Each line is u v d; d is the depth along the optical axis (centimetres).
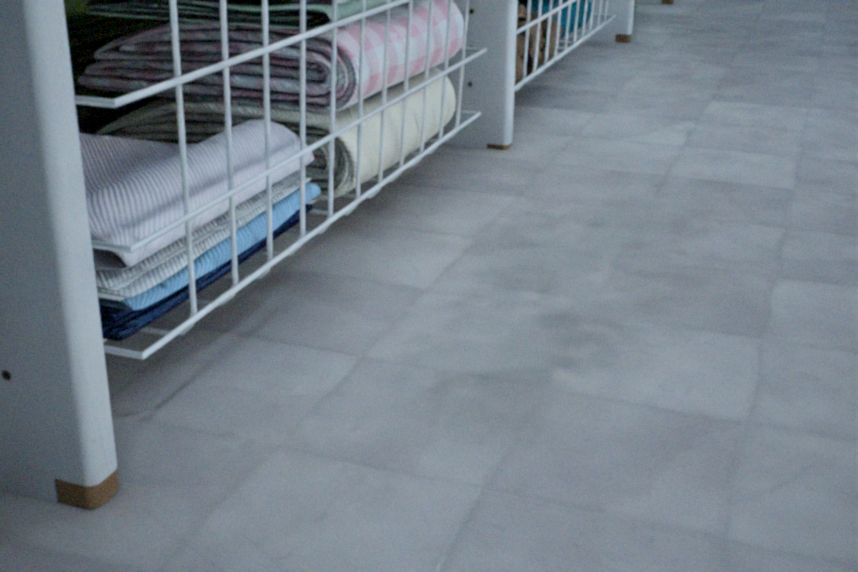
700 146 100.7
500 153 98.1
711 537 44.5
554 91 122.1
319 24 72.3
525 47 106.5
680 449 50.9
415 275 70.8
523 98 118.8
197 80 75.9
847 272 71.7
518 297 67.5
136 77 77.8
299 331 62.8
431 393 55.9
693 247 75.9
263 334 62.4
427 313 65.2
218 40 75.4
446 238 77.4
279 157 66.3
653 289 68.8
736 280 70.3
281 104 74.5
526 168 93.8
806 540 44.3
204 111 76.0
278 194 66.8
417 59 81.1
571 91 122.1
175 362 59.0
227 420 53.2
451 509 46.3
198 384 56.7
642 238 77.5
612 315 65.1
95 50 84.7
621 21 150.0
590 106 115.4
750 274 71.3
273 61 73.7
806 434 52.2
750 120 110.0
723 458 50.1
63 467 45.6
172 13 48.0
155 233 49.3
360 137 70.7
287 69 73.8
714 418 53.6
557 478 48.5
